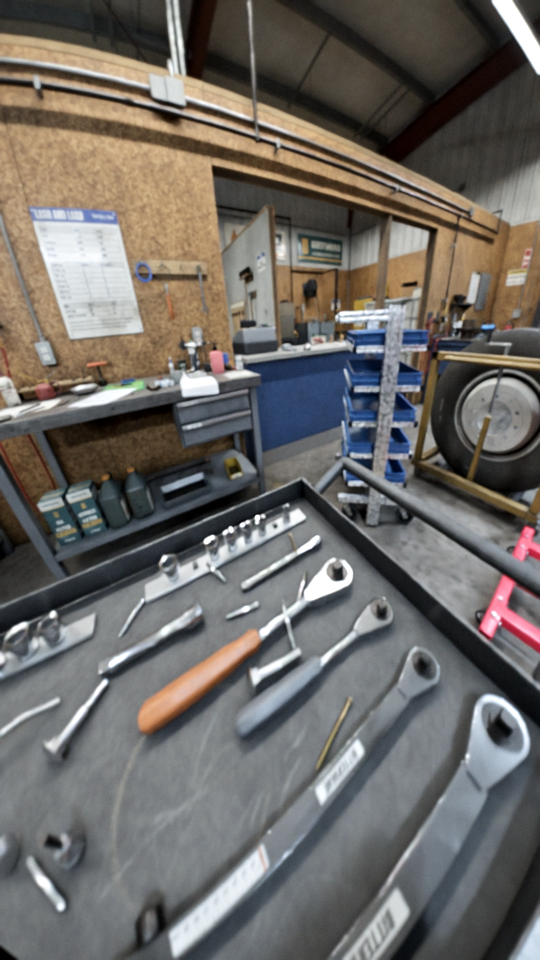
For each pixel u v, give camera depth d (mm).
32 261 1267
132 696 241
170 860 154
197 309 1816
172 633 284
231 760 200
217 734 215
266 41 3124
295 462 2496
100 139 1250
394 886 132
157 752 205
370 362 1800
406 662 244
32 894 131
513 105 3379
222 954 120
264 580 356
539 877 121
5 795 174
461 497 1857
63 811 171
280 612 313
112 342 1597
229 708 232
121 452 1842
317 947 122
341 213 6381
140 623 307
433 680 228
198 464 2056
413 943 120
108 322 1548
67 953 110
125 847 158
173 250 1616
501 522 1597
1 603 1256
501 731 187
